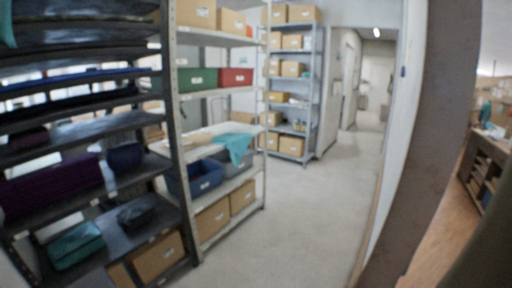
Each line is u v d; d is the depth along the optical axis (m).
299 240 1.672
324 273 1.339
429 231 1.622
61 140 0.615
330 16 2.447
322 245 1.607
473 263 0.108
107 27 0.609
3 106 0.959
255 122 3.230
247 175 1.728
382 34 4.060
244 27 1.331
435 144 0.436
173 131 1.036
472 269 0.109
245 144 1.555
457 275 0.118
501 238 0.091
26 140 0.512
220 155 1.886
